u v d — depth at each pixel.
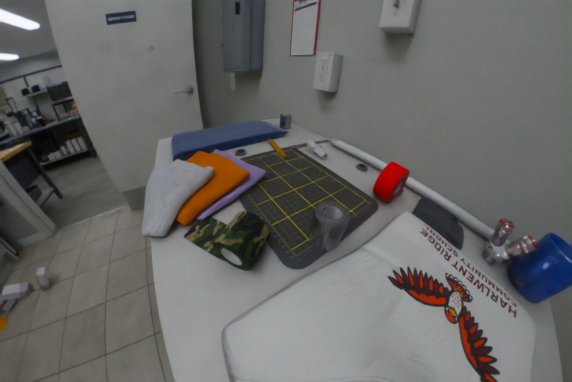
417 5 0.206
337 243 0.204
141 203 1.272
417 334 0.098
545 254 0.105
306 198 0.290
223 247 0.157
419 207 0.281
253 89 0.923
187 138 0.429
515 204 0.190
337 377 0.070
